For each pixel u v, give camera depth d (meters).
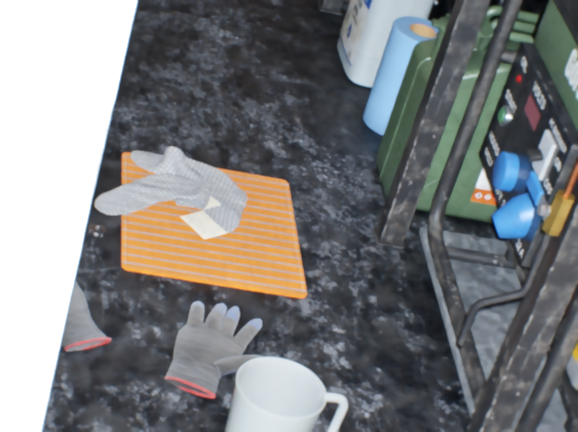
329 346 2.161
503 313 2.258
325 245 2.382
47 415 1.881
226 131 2.603
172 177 2.414
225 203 2.384
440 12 2.869
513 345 1.787
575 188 1.684
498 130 2.229
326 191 2.522
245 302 2.197
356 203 2.515
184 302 2.158
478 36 2.407
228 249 2.295
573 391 2.033
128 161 2.432
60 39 1.016
